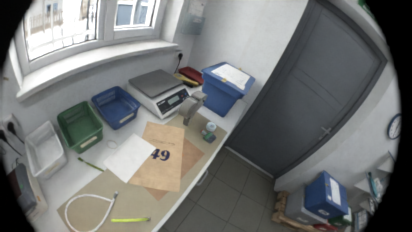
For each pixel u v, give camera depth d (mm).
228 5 813
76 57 453
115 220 299
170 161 555
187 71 1246
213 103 859
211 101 859
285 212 1076
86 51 519
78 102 529
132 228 309
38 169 246
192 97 663
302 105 1052
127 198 382
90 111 522
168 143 620
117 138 548
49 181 266
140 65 803
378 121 436
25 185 134
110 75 641
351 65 595
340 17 463
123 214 334
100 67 552
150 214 369
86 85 530
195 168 567
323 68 789
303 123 1114
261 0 671
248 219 1117
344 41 551
